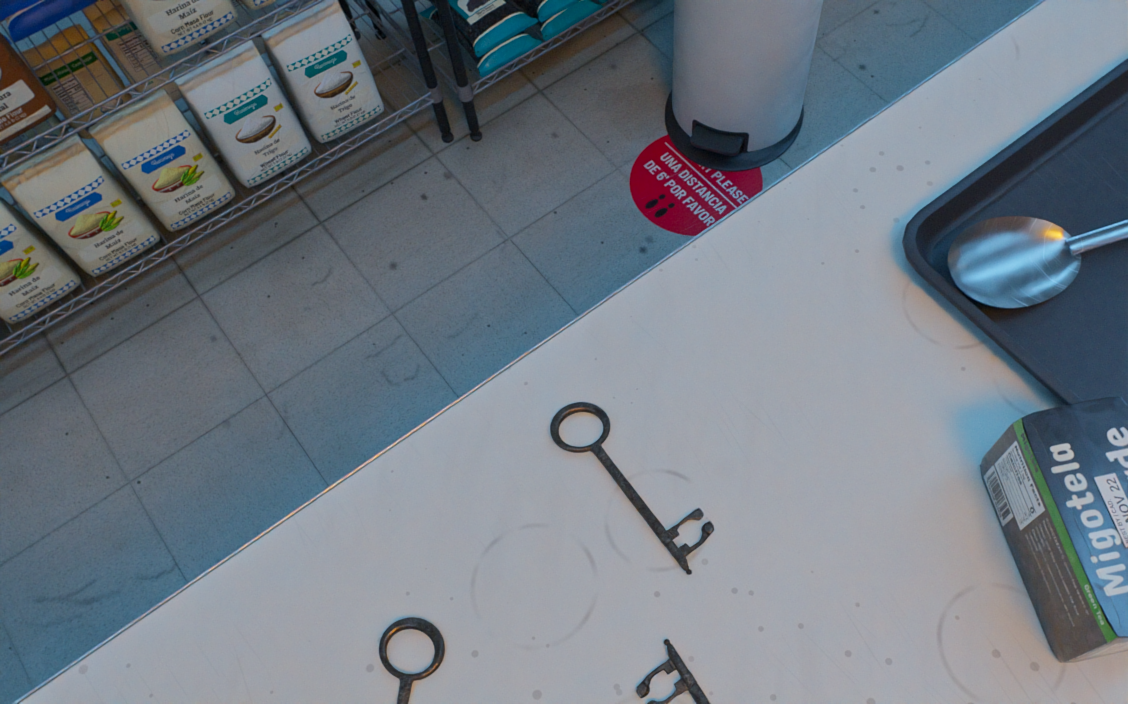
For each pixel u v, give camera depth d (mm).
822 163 694
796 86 1958
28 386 1893
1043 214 664
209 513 1760
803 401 609
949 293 616
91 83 1862
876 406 606
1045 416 517
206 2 1531
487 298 1950
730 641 543
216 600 563
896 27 2250
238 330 1935
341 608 559
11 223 1609
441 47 2270
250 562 573
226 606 562
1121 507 492
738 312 640
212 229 1873
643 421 606
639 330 636
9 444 1837
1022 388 608
